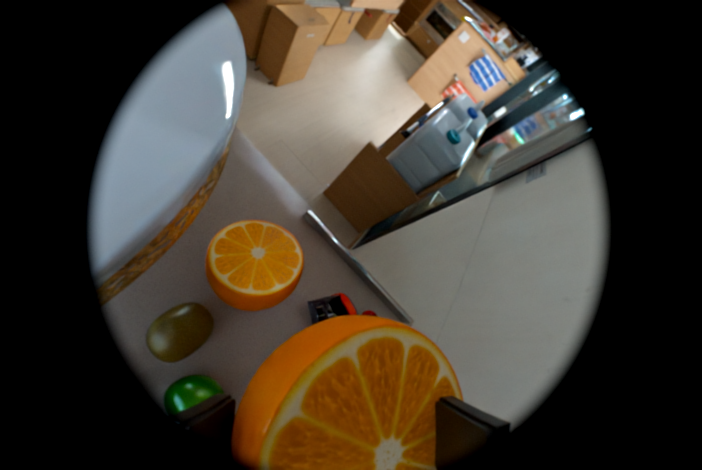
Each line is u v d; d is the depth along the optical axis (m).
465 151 0.937
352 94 1.937
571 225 0.305
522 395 0.188
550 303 0.245
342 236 1.434
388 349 0.082
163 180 0.086
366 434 0.068
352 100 1.909
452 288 0.413
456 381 0.095
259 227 0.250
